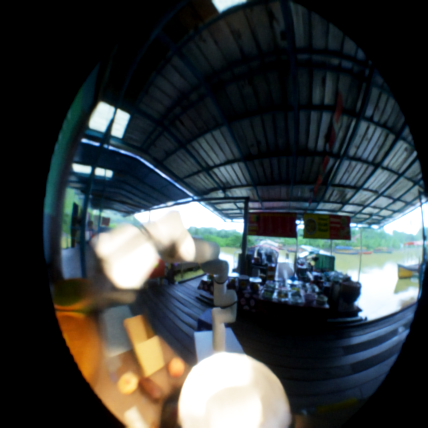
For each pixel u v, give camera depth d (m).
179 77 0.703
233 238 31.396
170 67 0.535
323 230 3.103
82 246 0.478
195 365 0.879
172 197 4.592
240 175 2.779
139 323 0.377
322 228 3.125
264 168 2.416
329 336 1.099
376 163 0.857
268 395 0.135
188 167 2.625
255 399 0.138
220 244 27.524
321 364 0.701
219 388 0.169
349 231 2.608
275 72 0.673
